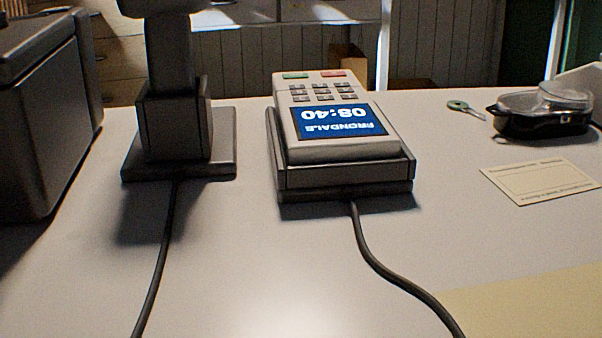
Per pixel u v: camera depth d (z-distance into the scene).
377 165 0.321
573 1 1.785
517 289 0.246
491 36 2.457
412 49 2.442
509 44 2.386
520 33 2.262
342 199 0.327
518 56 2.310
